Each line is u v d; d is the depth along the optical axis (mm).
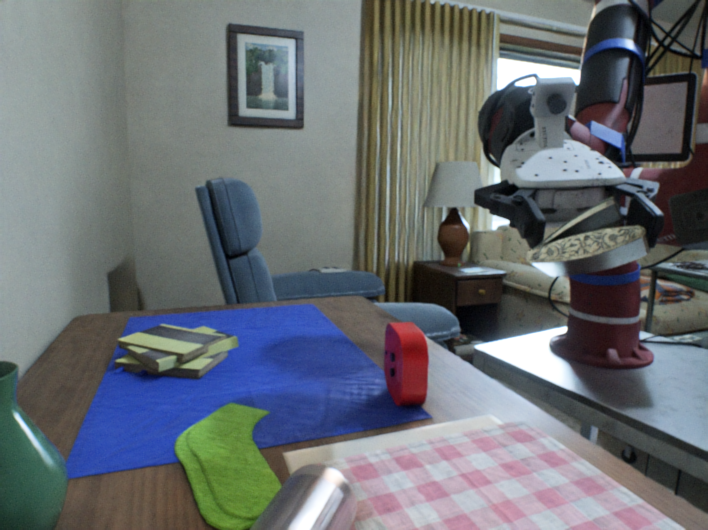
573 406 778
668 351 964
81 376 749
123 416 621
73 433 574
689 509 441
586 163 414
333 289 2196
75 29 1284
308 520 340
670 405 717
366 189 2761
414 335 649
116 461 517
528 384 866
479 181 2573
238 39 2469
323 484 379
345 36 2687
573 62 3399
